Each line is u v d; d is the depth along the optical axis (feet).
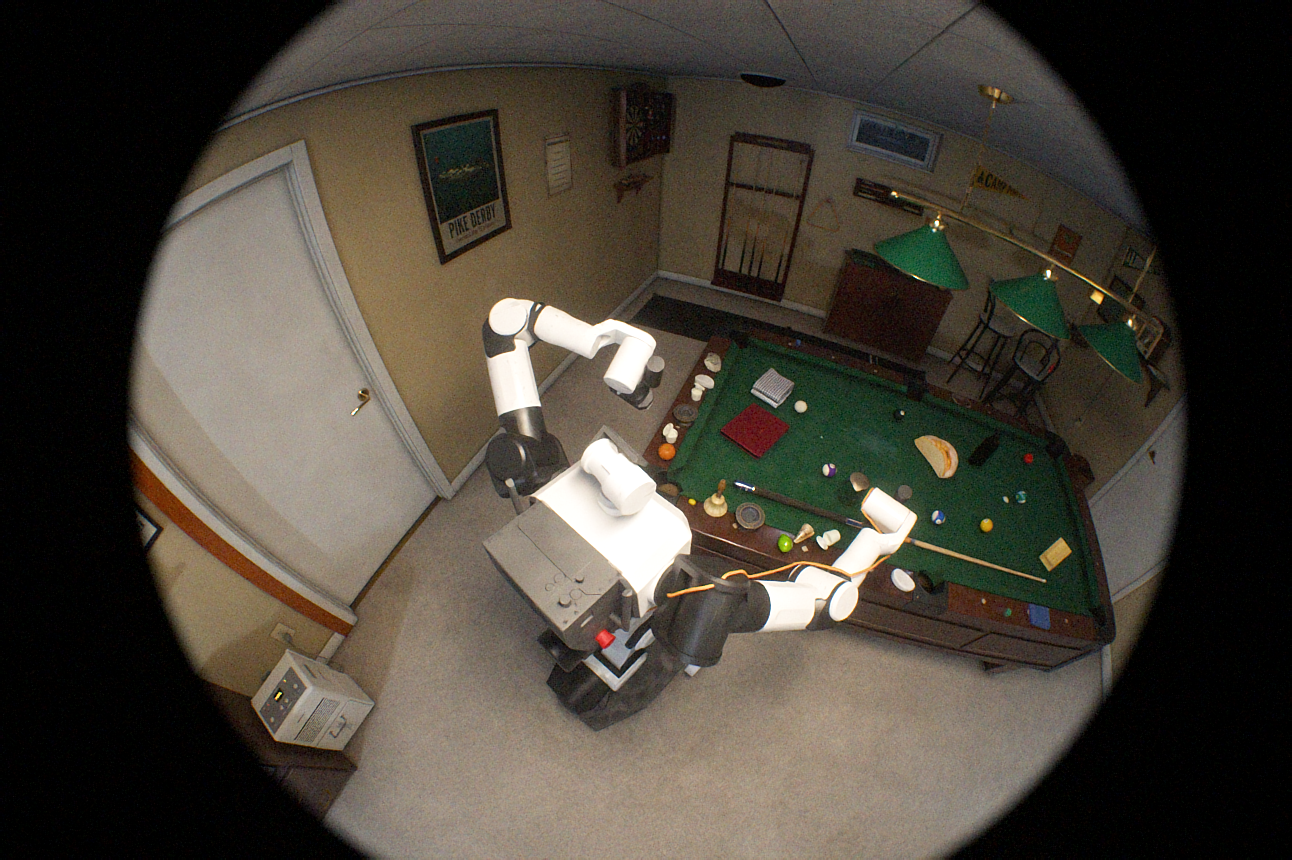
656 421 8.886
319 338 3.961
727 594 1.699
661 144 9.943
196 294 2.175
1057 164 3.921
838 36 2.013
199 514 2.452
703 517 4.229
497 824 3.311
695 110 9.588
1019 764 3.252
